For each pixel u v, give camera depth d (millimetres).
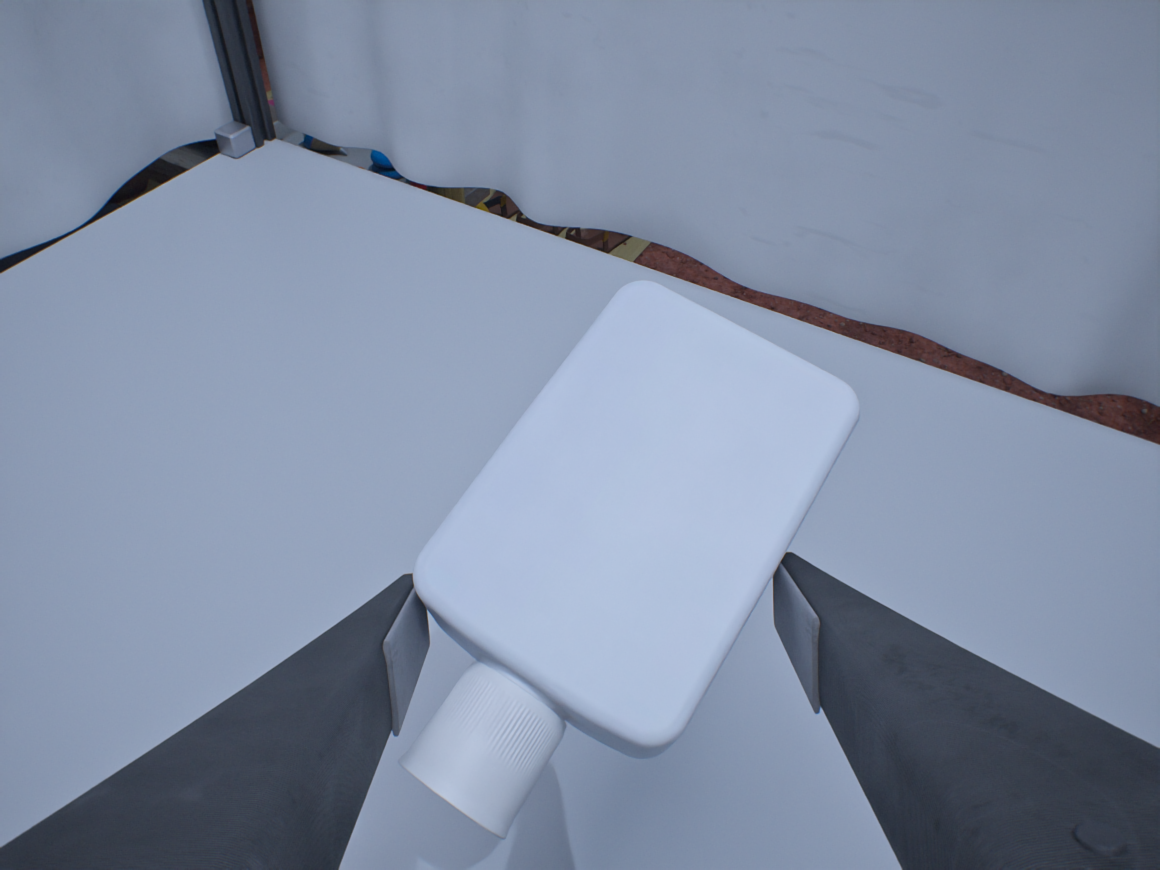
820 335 509
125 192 1889
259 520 400
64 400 451
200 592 372
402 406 456
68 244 548
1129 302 434
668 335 189
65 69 531
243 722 123
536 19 494
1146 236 409
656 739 154
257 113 633
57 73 525
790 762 328
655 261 1807
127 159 599
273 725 121
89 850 96
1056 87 397
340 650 145
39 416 442
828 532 406
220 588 374
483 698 161
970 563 396
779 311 1699
